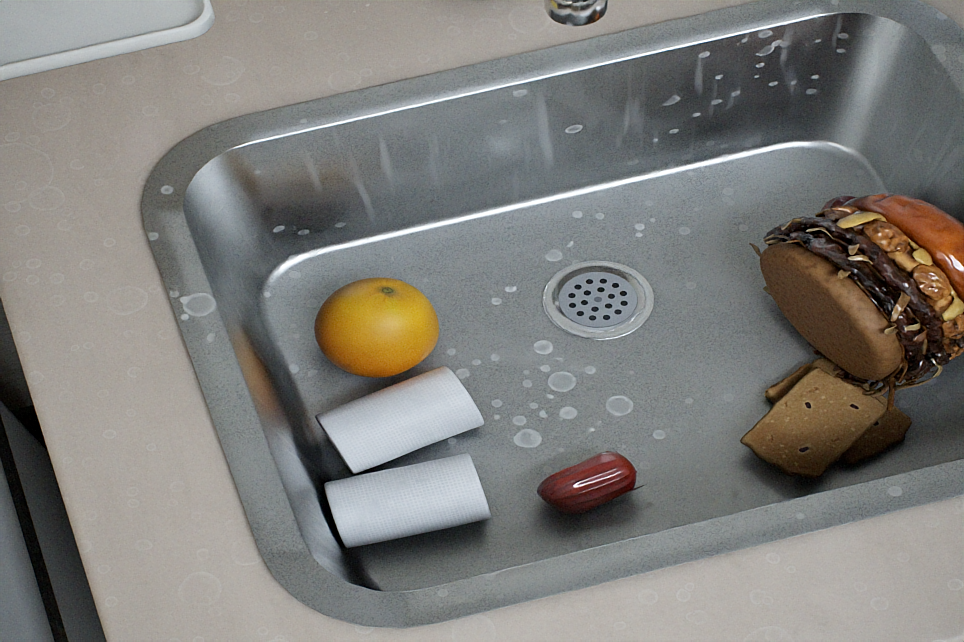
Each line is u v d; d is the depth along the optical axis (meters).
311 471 0.937
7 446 1.237
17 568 1.137
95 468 0.827
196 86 0.915
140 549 0.809
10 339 1.494
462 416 0.942
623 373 0.987
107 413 0.838
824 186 1.033
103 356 0.851
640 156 1.019
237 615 0.794
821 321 0.925
